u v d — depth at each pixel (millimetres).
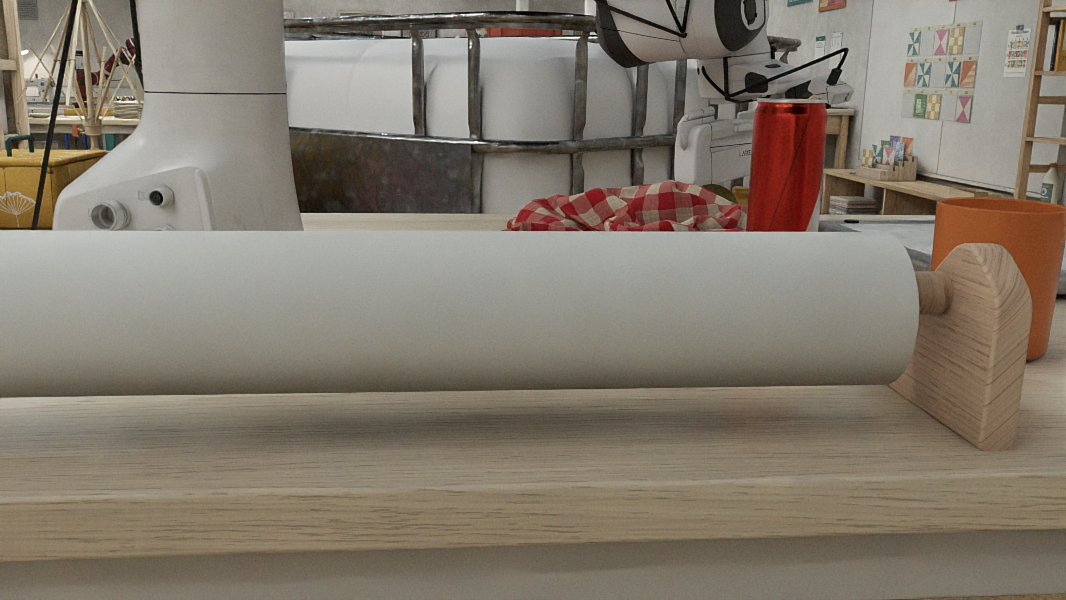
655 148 2048
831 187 7194
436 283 425
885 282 445
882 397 527
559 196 1035
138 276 414
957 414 470
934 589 490
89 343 411
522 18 1660
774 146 742
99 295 409
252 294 416
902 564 484
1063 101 4744
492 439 455
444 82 1816
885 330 444
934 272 481
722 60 1117
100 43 10703
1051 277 587
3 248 417
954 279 472
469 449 442
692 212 1013
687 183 1129
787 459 437
